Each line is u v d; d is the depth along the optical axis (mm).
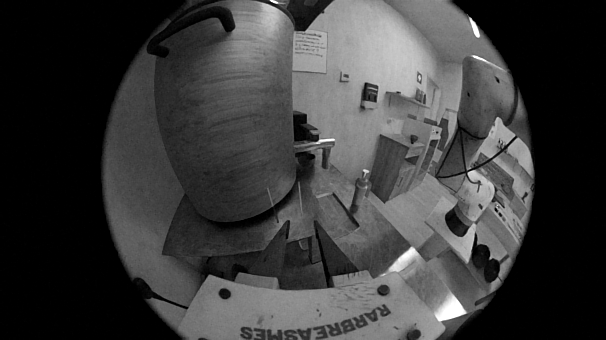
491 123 70
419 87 1350
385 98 1243
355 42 772
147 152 107
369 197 1760
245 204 158
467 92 91
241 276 53
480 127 100
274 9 60
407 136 1577
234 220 161
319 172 660
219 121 97
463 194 256
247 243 145
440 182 354
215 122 94
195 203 136
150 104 88
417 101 1212
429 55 1048
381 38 783
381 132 1497
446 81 1415
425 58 1068
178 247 98
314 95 965
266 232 166
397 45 866
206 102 79
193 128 83
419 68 1151
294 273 251
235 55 72
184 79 53
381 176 1627
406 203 1615
